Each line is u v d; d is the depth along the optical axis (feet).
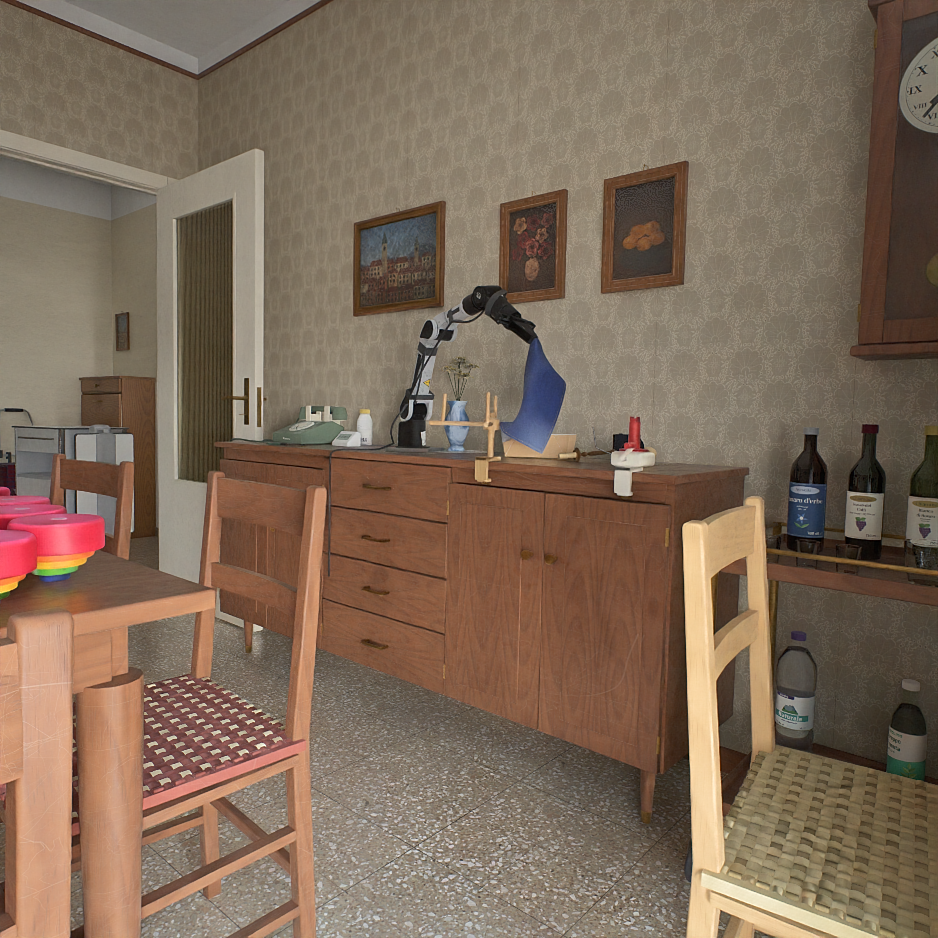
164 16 10.779
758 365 6.114
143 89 11.377
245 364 10.051
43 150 10.312
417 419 7.519
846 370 5.664
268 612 8.497
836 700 5.801
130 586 2.656
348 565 7.470
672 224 6.551
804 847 2.792
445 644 6.579
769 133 5.985
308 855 3.725
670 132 6.560
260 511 4.142
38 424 17.995
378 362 9.317
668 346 6.649
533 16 7.513
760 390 6.110
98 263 18.853
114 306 19.087
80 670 2.575
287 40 10.365
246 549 8.749
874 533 5.035
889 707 5.550
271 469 8.345
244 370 10.074
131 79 11.227
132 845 2.701
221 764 3.345
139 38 11.281
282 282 10.665
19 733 1.242
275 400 10.897
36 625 1.243
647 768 5.257
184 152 11.955
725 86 6.213
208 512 4.440
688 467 5.944
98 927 2.659
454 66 8.265
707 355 6.406
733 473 5.866
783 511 6.021
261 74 10.828
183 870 4.873
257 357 9.918
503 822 5.543
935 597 3.939
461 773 6.293
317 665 8.927
